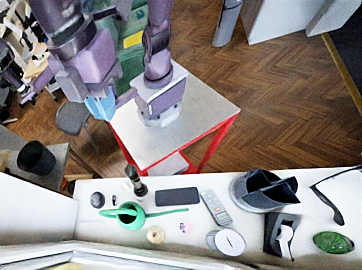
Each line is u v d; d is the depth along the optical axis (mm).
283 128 1275
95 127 2073
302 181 495
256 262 473
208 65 1737
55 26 146
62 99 2565
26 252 379
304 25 1452
